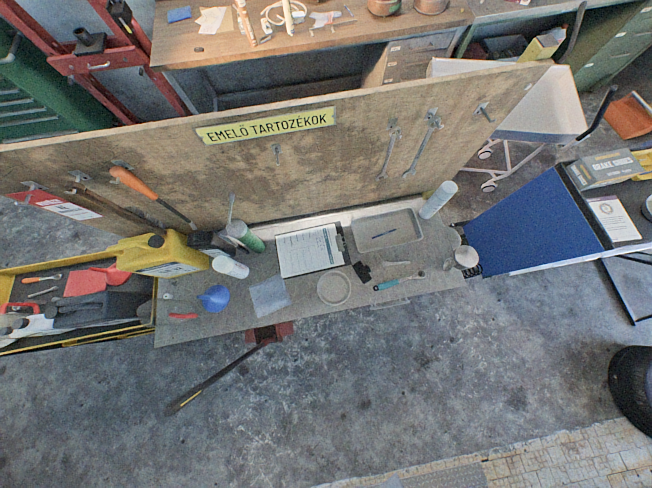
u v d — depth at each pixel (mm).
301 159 622
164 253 774
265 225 1071
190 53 1415
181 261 833
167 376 1636
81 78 1670
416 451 1467
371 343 1677
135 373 1648
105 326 1006
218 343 1699
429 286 963
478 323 1705
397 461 1452
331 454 1471
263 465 1462
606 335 1662
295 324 1731
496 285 1792
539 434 1482
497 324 1701
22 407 1597
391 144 585
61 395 1614
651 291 1754
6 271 1051
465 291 1782
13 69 1530
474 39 2259
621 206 965
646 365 1430
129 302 901
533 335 1671
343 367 1630
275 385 1603
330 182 762
